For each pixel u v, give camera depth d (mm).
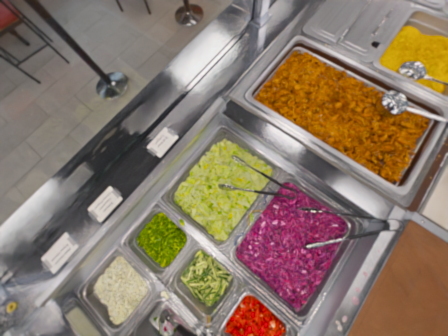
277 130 522
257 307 477
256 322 476
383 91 567
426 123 536
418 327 365
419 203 453
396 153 485
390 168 491
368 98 567
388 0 625
